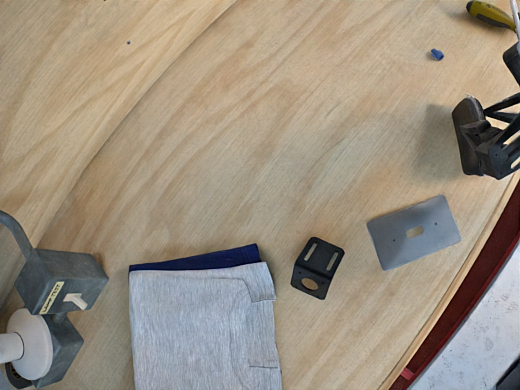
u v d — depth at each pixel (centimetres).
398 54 50.6
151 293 35.0
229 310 35.4
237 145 44.8
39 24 25.3
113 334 34.5
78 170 41.3
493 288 52.4
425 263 40.2
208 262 37.7
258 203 42.2
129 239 39.4
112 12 34.0
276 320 37.1
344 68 49.5
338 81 48.7
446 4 54.9
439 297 38.7
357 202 42.7
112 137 44.7
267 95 47.6
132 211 40.8
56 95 32.1
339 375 35.0
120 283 37.2
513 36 53.0
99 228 39.6
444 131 46.4
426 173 44.2
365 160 44.6
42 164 34.2
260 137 45.3
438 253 40.6
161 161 43.6
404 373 93.0
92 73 36.1
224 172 43.4
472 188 43.7
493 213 42.6
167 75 48.7
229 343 34.8
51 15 26.2
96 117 40.5
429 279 39.5
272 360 34.3
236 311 35.6
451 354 48.4
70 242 38.4
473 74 49.9
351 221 41.8
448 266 40.1
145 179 42.6
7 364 28.5
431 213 41.9
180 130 45.4
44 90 30.0
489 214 42.5
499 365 47.6
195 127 45.6
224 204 41.9
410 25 52.8
